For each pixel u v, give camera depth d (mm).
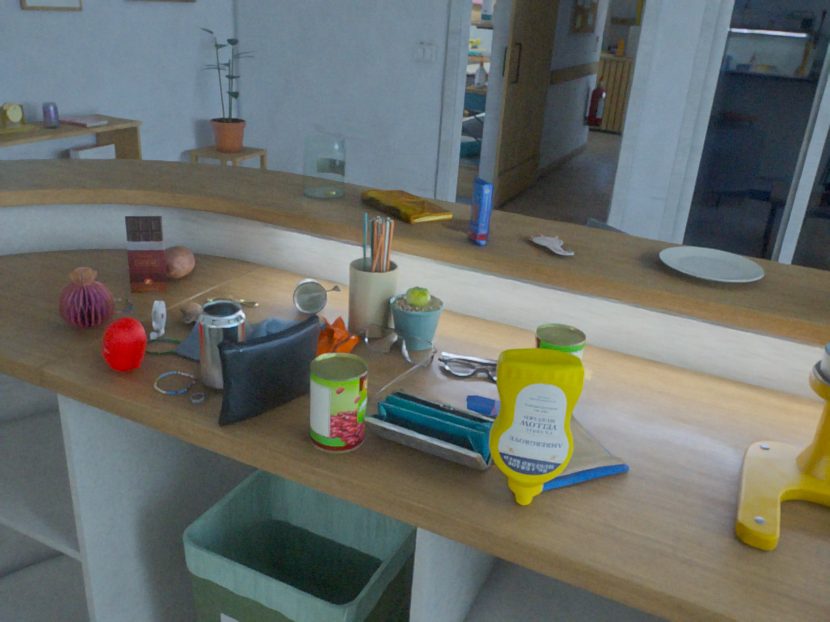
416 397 1002
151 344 1197
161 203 1502
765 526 835
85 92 3823
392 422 977
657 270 1244
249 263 1574
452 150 4376
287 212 1420
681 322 1227
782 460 964
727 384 1201
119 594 1374
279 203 1472
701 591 765
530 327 1350
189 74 4467
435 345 1264
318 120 4698
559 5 6089
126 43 3990
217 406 1035
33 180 1509
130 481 1331
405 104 4404
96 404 1070
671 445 1020
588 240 1378
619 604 1252
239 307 1064
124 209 1575
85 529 1255
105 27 3845
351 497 909
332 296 1435
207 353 1046
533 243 1338
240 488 1399
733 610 743
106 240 1594
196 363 1148
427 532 917
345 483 906
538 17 5475
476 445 923
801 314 1100
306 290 1378
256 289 1442
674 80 3727
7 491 1420
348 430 939
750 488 901
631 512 878
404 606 1409
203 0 4435
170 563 1495
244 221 1555
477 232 1295
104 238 1592
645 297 1168
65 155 3799
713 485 939
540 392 799
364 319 1256
